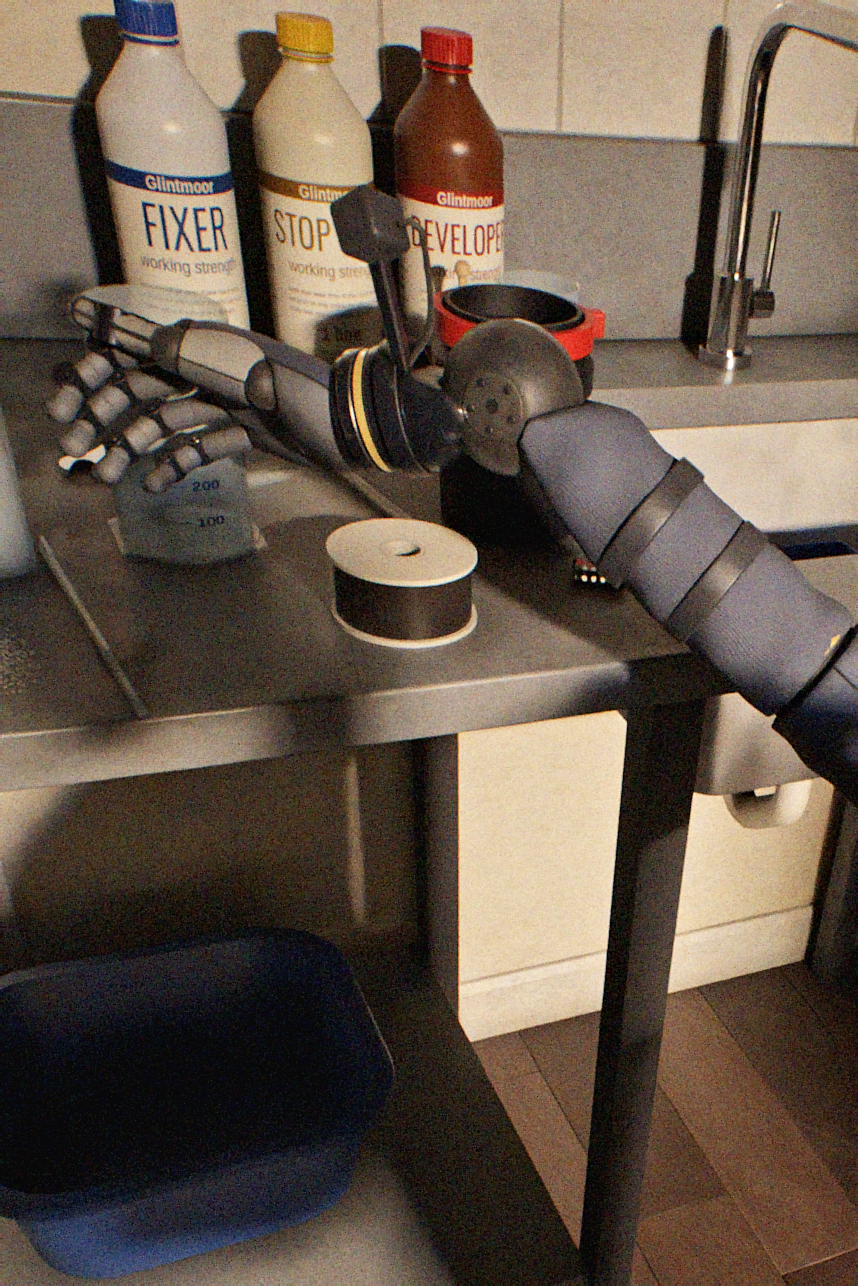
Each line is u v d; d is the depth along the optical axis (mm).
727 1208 1679
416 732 804
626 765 974
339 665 795
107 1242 1204
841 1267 1630
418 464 717
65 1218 1129
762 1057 1897
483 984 1805
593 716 1629
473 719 816
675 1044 1897
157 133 982
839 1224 1680
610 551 707
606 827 1747
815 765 741
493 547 947
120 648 778
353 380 702
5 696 725
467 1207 1356
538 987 1850
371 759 1527
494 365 678
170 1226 1227
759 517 1386
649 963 1065
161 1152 1364
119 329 714
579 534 712
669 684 867
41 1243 1206
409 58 1145
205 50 1085
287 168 1036
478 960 1788
